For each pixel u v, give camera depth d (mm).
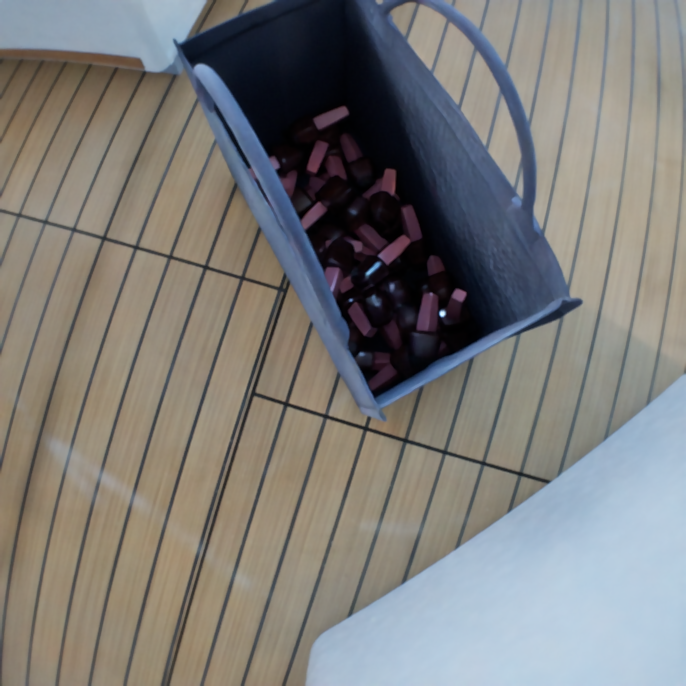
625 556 439
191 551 793
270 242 786
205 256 841
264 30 568
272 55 612
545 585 492
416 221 780
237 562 792
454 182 607
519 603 491
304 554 793
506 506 800
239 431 818
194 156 860
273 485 804
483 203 567
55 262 842
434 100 539
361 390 553
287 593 787
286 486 804
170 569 790
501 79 392
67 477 805
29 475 804
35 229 848
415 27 887
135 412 816
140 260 841
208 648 776
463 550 741
